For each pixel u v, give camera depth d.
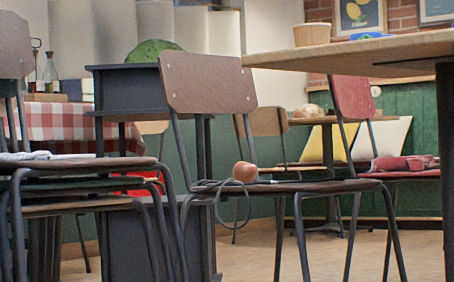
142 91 3.161
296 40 2.199
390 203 2.554
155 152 5.813
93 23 5.400
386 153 6.488
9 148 4.323
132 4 5.665
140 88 3.161
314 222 6.667
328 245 5.395
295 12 7.114
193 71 2.618
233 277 4.122
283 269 4.337
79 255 5.262
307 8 7.191
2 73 2.265
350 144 6.776
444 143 2.182
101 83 3.180
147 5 5.922
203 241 3.115
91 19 5.389
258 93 6.692
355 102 3.431
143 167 2.039
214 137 6.276
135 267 3.151
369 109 3.525
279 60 2.078
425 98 6.604
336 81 3.265
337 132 6.834
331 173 5.757
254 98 2.786
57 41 5.363
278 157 6.850
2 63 2.271
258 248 5.394
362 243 5.428
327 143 6.130
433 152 6.537
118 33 5.647
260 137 6.686
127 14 5.651
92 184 1.937
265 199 6.699
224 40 6.460
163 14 5.922
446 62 2.176
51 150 4.156
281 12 6.967
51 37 5.343
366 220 6.419
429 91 6.590
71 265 4.904
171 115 2.510
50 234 2.333
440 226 6.098
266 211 6.702
